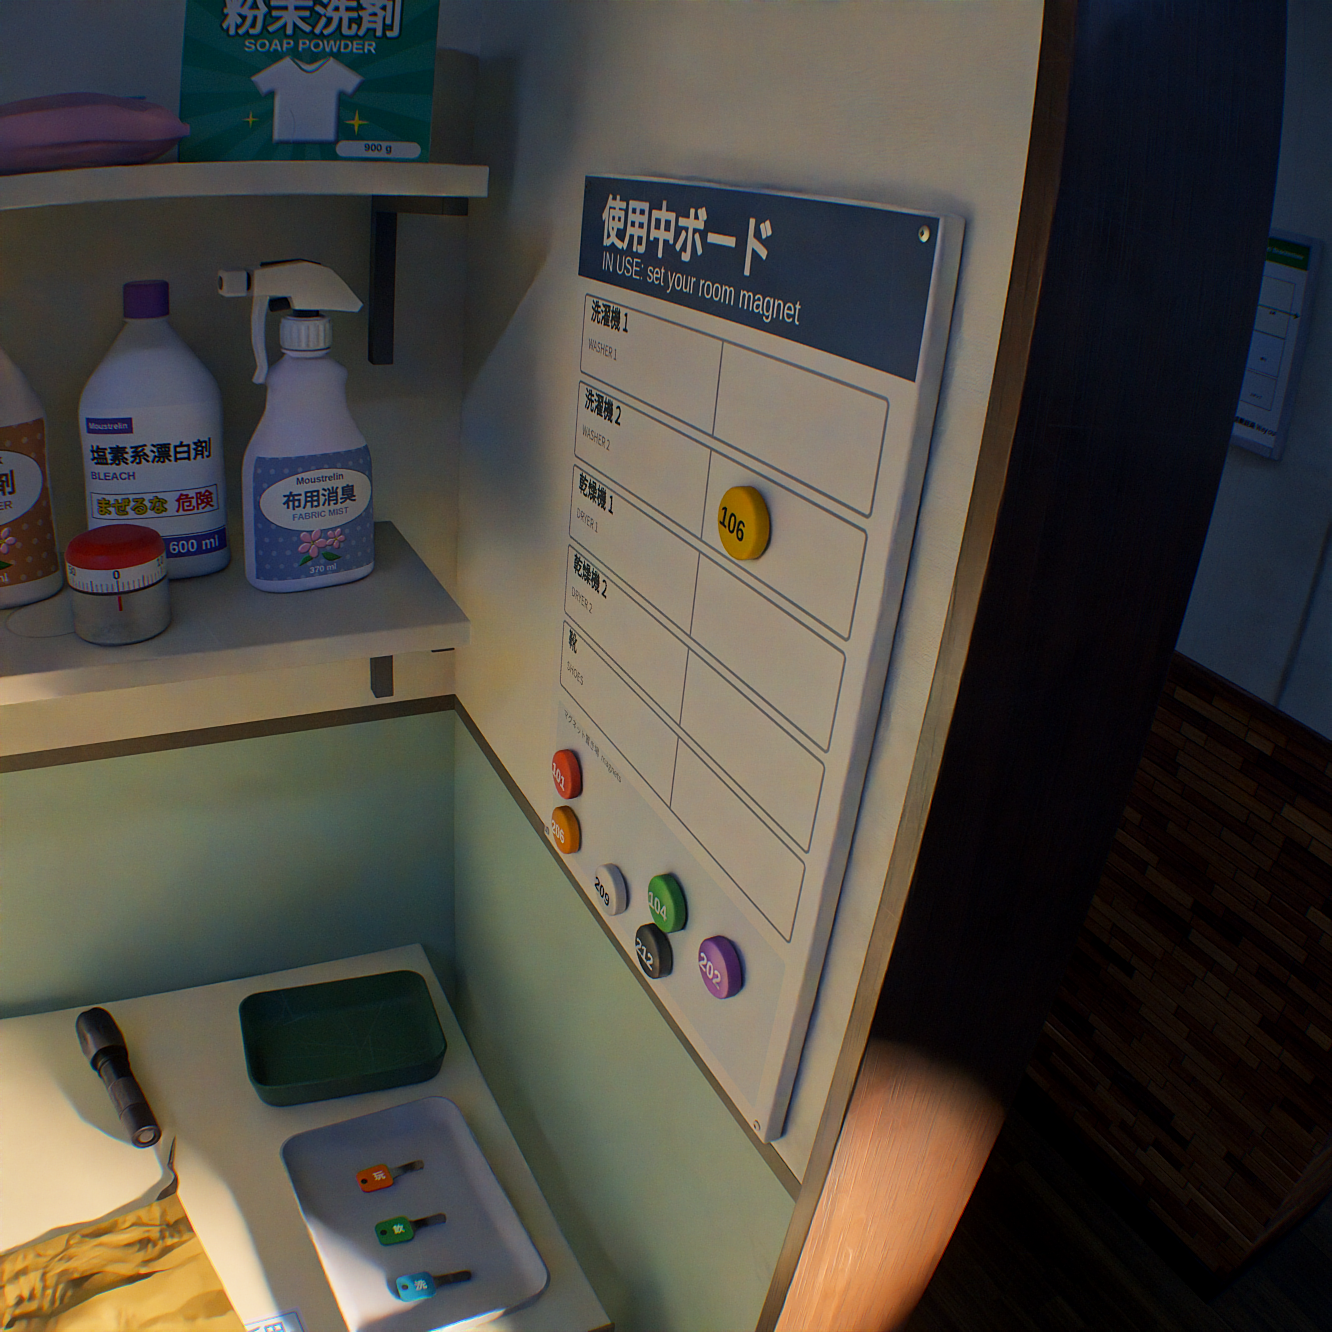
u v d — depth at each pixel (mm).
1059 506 354
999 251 326
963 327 348
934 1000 454
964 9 315
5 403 592
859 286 376
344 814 964
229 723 875
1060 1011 1862
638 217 518
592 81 569
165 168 488
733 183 459
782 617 451
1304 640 1353
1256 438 1376
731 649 493
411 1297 686
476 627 879
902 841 409
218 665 621
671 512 528
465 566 886
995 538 346
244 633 641
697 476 500
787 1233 525
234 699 868
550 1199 918
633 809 613
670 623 544
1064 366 327
